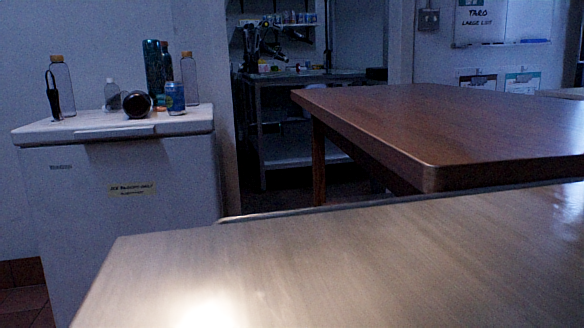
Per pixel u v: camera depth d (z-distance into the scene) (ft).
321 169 5.156
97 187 4.396
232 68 16.107
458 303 0.726
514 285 0.774
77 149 4.260
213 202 4.710
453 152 1.701
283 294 0.775
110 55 5.797
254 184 10.971
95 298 0.788
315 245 0.971
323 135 5.048
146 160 4.435
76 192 4.363
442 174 1.517
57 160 4.245
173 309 0.742
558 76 7.434
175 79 6.052
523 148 1.720
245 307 0.739
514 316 0.684
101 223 4.499
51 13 5.520
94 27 5.669
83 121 4.488
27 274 6.282
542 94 5.502
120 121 4.369
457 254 0.900
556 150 1.665
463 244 0.945
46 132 4.146
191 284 0.823
